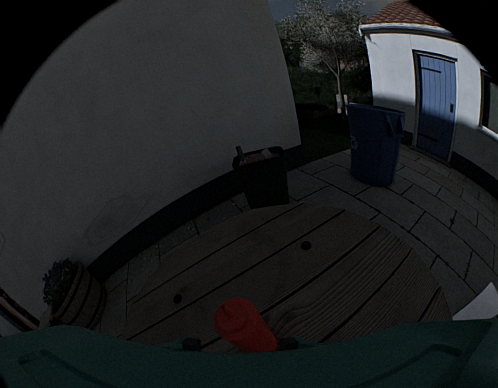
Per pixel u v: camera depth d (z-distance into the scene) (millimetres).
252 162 1082
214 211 1724
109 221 1251
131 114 839
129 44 366
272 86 1219
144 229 1515
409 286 295
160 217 1545
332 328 297
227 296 399
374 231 432
